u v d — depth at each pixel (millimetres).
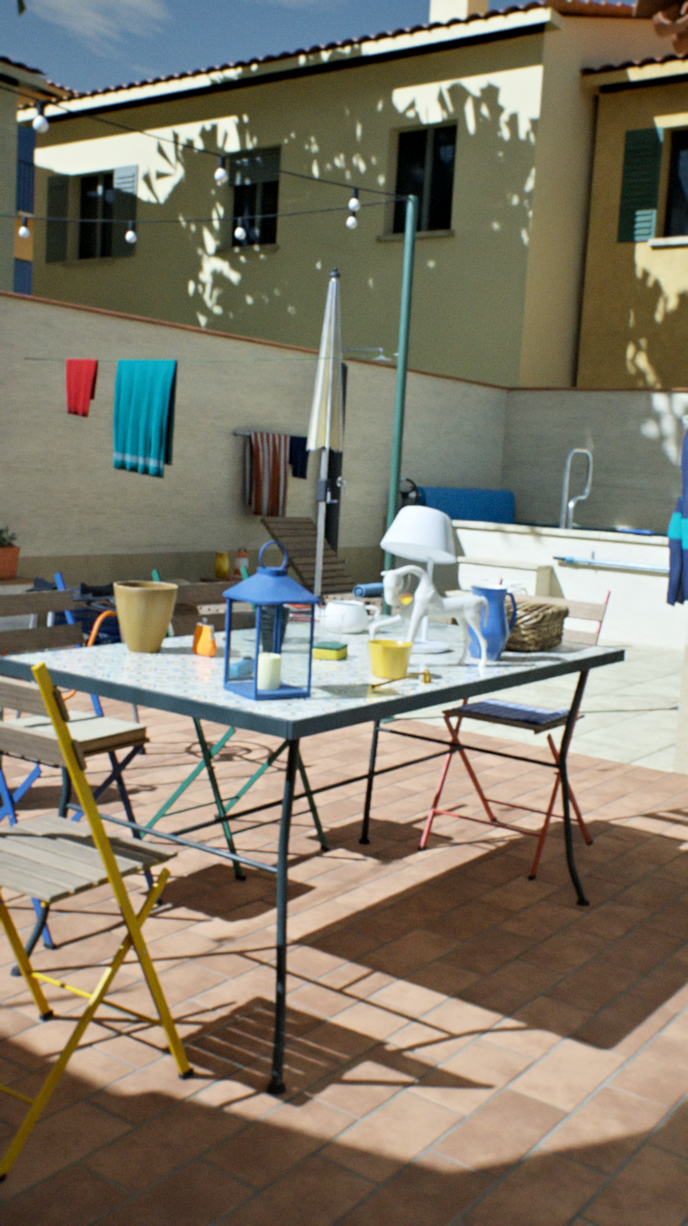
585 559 9346
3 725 2048
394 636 3343
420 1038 2543
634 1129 2232
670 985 2889
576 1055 2507
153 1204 1923
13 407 7165
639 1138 2202
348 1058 2439
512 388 11949
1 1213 1878
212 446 8613
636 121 13116
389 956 2965
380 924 3170
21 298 7102
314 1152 2100
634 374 13301
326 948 2990
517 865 3722
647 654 8609
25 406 7236
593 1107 2303
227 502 8812
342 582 8720
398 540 3017
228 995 2695
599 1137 2198
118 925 3060
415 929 3156
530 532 9644
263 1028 2546
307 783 3784
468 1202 1977
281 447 9051
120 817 3979
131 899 3245
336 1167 2055
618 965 2996
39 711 1962
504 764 5042
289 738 2150
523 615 3153
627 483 11321
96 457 7738
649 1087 2392
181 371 8273
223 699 2310
